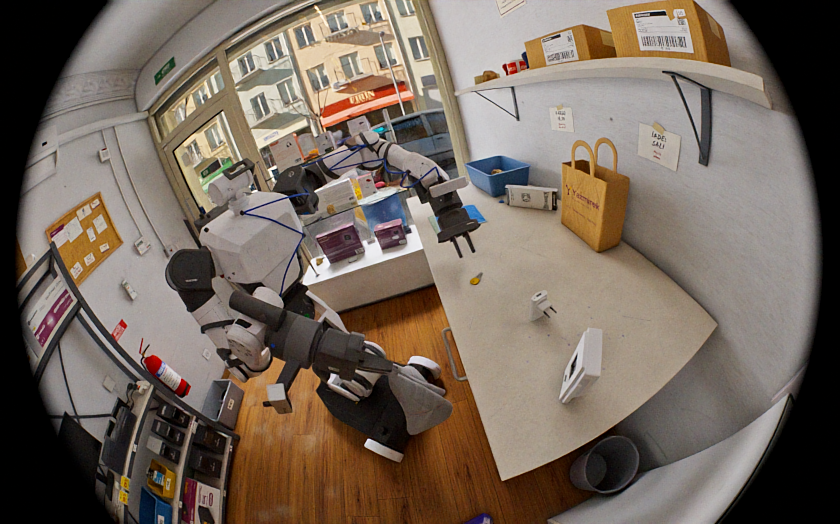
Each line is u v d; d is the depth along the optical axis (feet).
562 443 0.830
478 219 2.900
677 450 0.881
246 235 1.543
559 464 2.290
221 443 2.999
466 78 4.082
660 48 0.413
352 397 3.341
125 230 2.809
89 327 1.259
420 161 2.090
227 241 1.426
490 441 0.979
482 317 1.705
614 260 1.703
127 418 1.151
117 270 2.450
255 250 1.628
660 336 1.009
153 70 2.248
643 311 1.216
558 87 1.946
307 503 2.394
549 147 2.657
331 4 3.494
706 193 0.788
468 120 5.045
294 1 2.930
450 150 15.694
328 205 5.216
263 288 1.227
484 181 3.381
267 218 1.689
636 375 0.919
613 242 1.795
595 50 0.867
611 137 1.588
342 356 1.098
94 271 1.716
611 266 1.665
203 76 3.576
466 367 1.407
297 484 2.724
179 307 4.350
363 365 1.195
